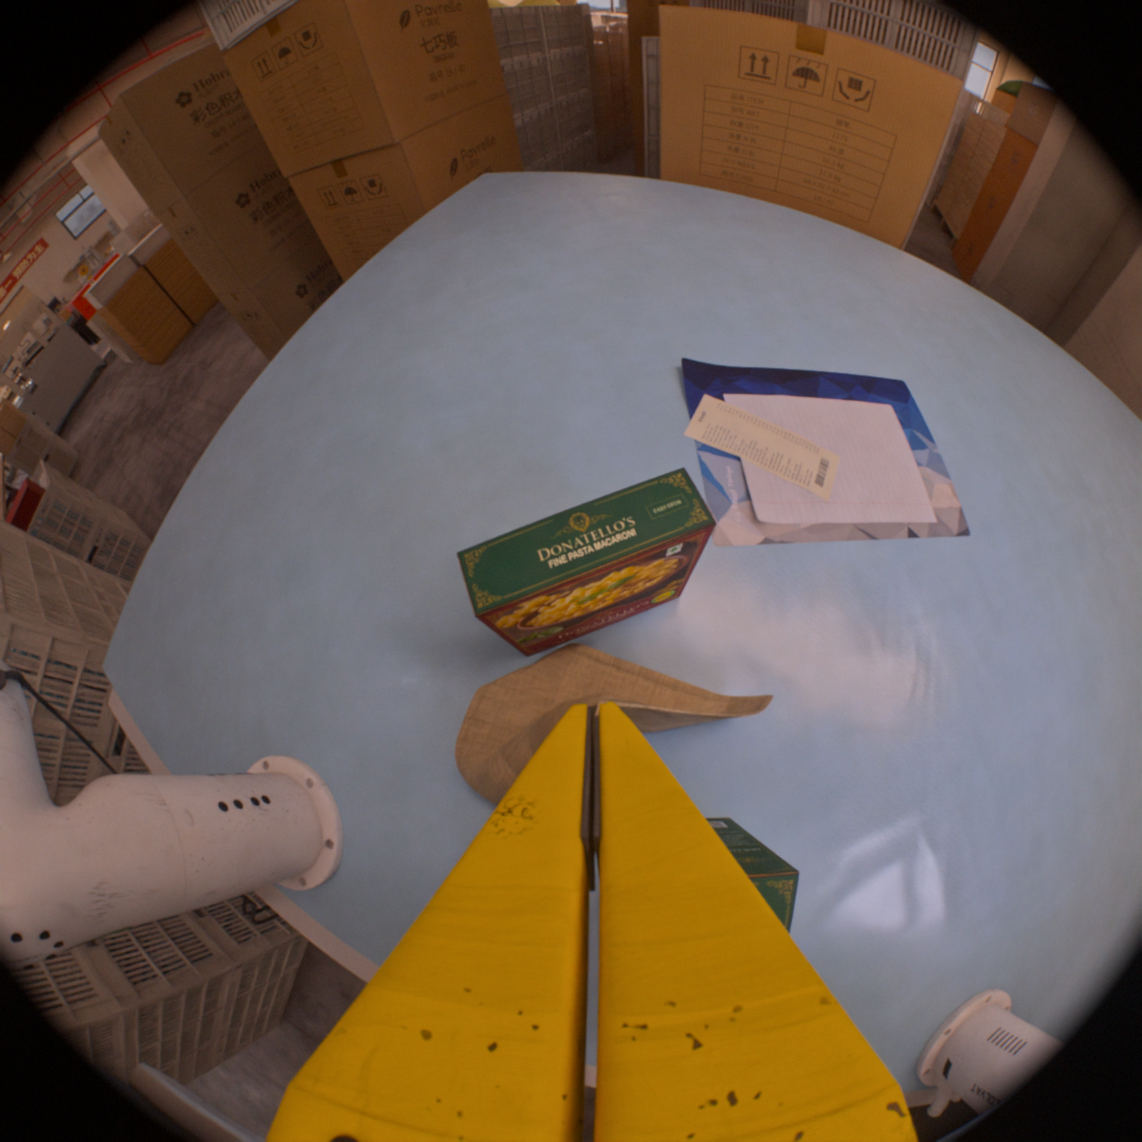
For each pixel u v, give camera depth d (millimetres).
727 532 341
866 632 299
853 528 329
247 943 695
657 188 586
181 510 436
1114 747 196
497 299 483
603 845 66
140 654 369
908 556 315
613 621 318
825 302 436
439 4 403
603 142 2272
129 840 116
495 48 645
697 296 451
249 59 341
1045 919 156
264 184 1016
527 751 217
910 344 403
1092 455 318
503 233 556
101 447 2130
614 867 60
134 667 364
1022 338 405
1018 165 780
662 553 217
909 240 1910
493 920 50
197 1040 402
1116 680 221
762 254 482
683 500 212
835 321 422
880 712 276
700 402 388
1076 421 340
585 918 60
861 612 305
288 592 369
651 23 1064
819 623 307
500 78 752
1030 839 200
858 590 311
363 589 360
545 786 85
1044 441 336
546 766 92
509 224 567
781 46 274
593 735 112
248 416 475
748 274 464
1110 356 541
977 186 1328
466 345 455
